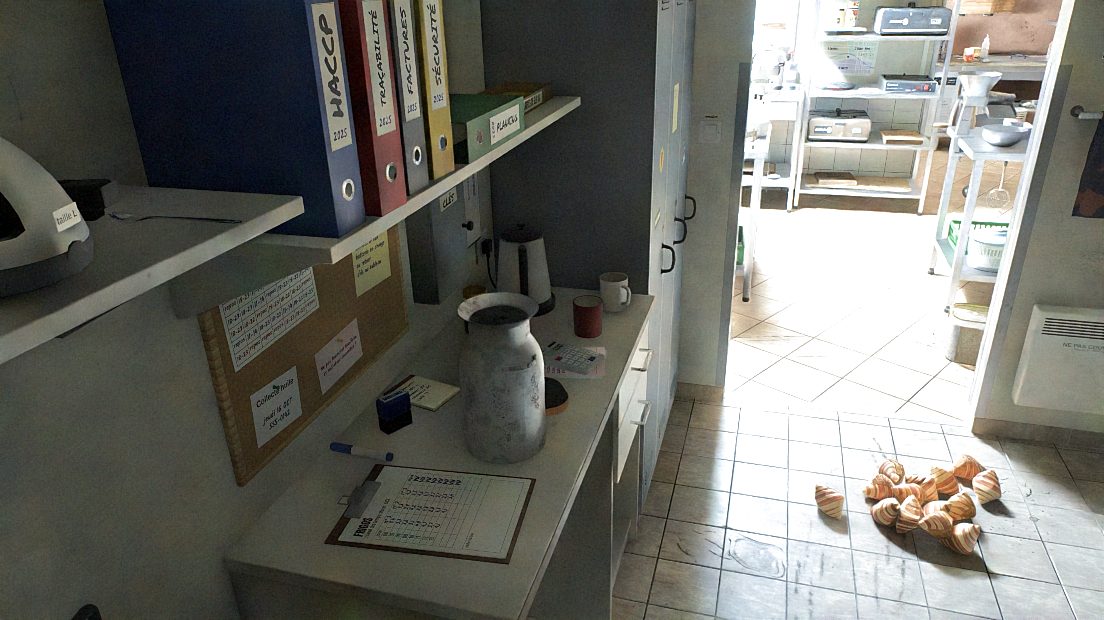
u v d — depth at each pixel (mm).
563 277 2327
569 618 2222
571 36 2031
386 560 1231
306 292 1389
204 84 934
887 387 3457
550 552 1264
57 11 880
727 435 3132
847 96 5599
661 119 2182
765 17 8407
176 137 976
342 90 948
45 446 919
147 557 1096
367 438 1559
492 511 1328
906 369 3607
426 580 1188
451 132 1272
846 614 2253
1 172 565
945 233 5407
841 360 3704
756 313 4232
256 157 956
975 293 4415
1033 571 2394
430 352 1908
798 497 2755
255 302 1251
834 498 2626
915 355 3734
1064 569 2399
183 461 1148
